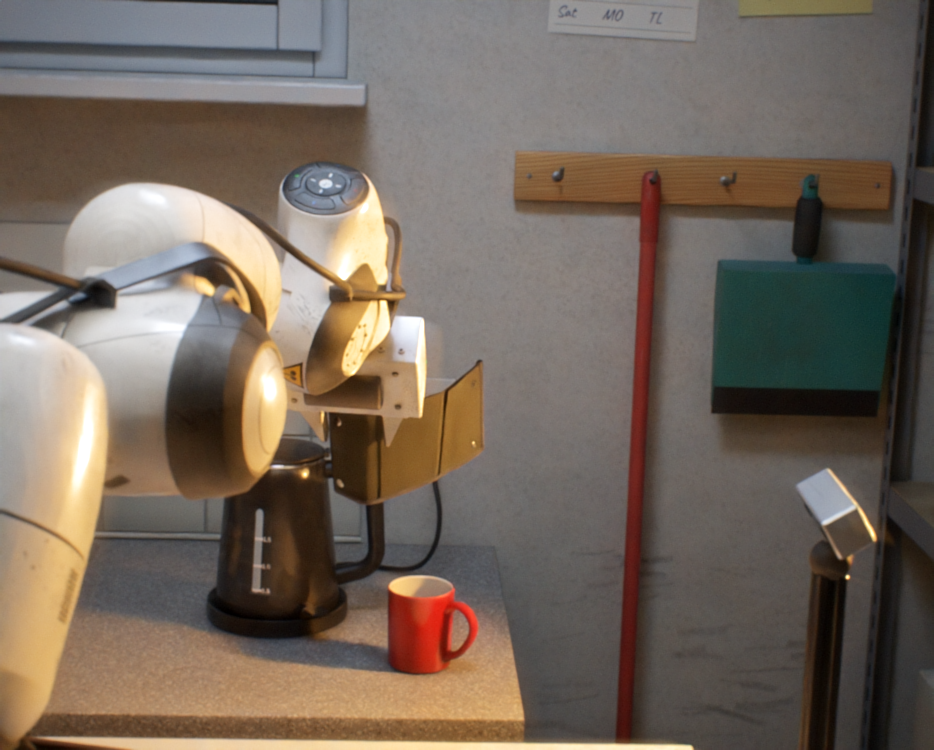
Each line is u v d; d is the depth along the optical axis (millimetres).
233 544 2037
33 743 1308
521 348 2375
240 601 2032
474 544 2428
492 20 2286
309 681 1891
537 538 2430
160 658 1945
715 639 2470
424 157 2319
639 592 2451
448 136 2314
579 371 2385
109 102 2289
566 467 2411
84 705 1805
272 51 2338
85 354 858
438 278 2352
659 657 2472
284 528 2016
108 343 867
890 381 2378
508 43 2293
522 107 2310
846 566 1069
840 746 2509
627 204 2341
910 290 2361
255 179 2316
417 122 2309
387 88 2299
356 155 2315
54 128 2293
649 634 2464
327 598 2062
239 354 868
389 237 2338
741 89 2317
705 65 2309
